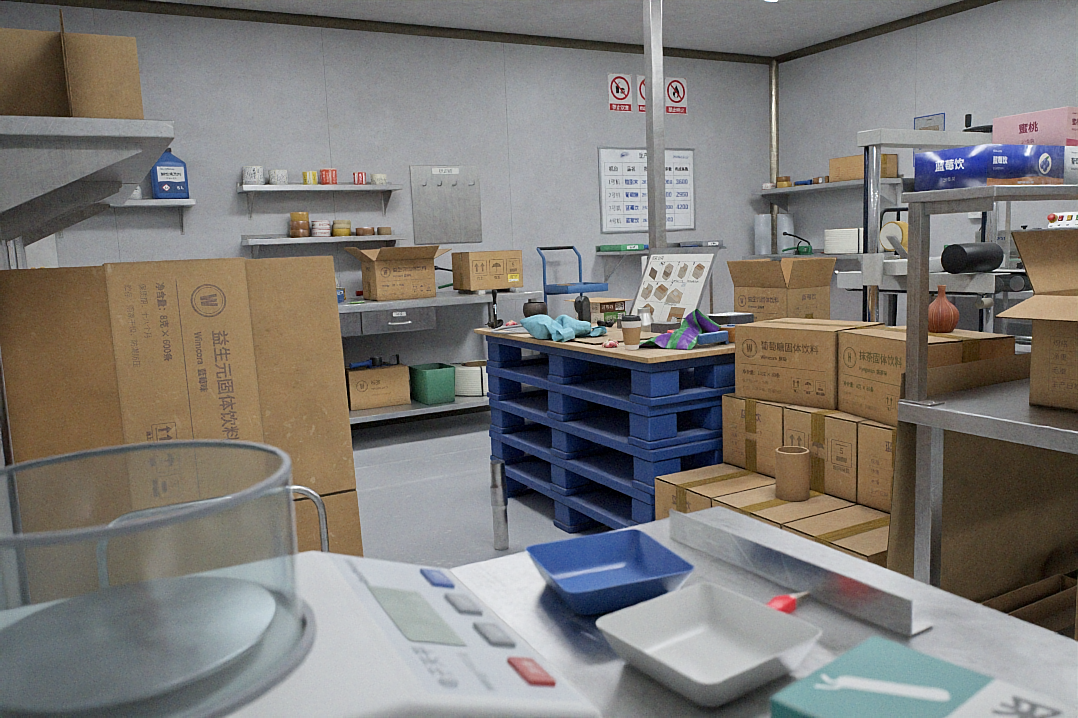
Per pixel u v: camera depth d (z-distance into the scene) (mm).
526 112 5521
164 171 4388
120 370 1654
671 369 2620
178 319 1703
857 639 459
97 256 4425
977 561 1976
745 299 3868
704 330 2799
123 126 1380
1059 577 1992
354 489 1877
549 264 5714
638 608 462
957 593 1959
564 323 3083
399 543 3119
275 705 307
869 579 538
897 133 2905
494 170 5453
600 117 5790
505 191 5505
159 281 1687
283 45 4761
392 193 5146
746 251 6529
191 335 1715
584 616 502
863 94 5782
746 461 2566
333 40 4889
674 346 2696
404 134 5146
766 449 2484
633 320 2699
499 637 392
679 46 5932
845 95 5915
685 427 2817
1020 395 1745
